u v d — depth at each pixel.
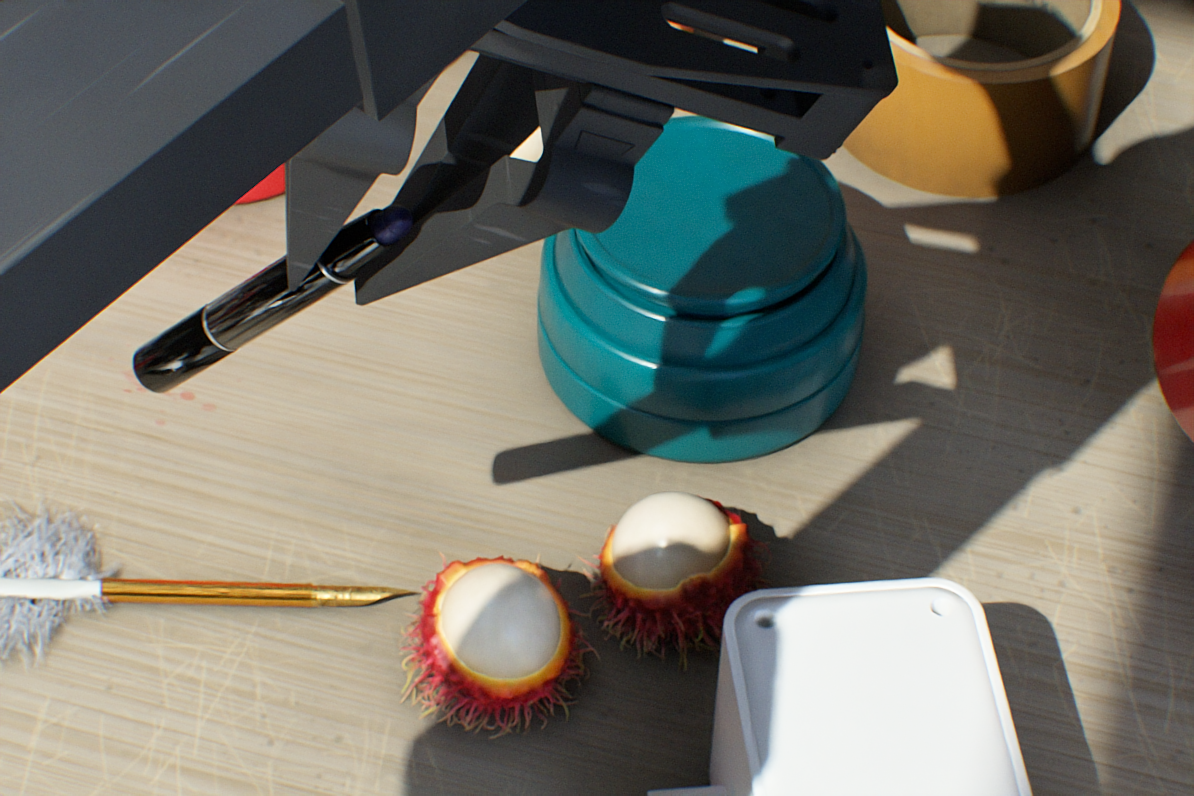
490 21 0.433
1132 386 0.893
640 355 0.840
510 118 0.611
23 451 0.861
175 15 0.408
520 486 0.857
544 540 0.843
